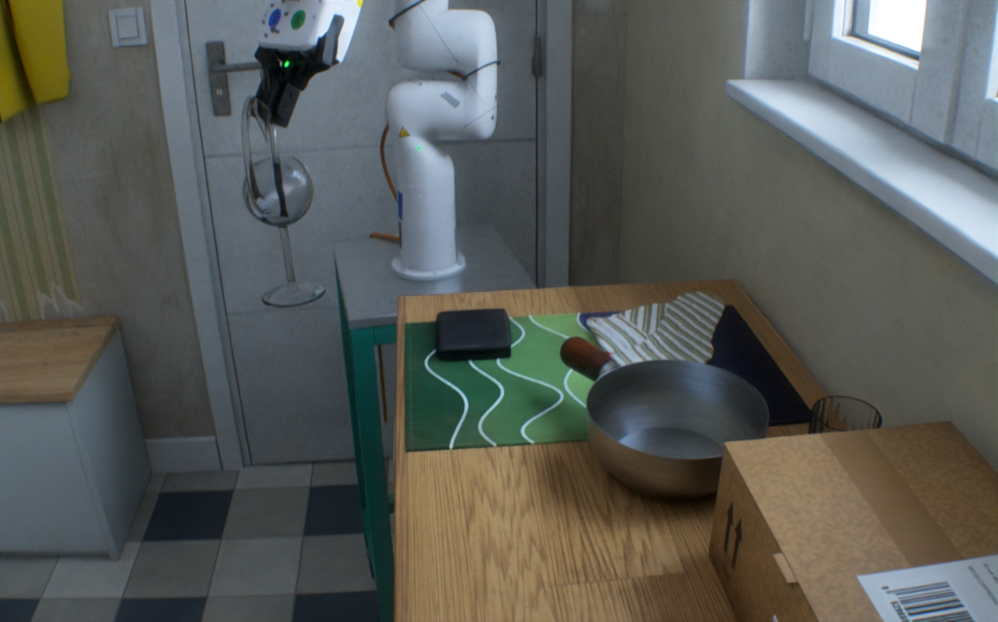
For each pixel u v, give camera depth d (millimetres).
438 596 740
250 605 1885
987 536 598
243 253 2097
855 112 1071
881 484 662
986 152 809
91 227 2035
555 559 779
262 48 902
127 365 2199
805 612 560
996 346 695
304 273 2133
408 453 932
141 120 1937
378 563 1557
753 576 660
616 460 829
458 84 1365
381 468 1473
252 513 2177
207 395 2254
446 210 1448
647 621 707
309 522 2146
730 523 713
